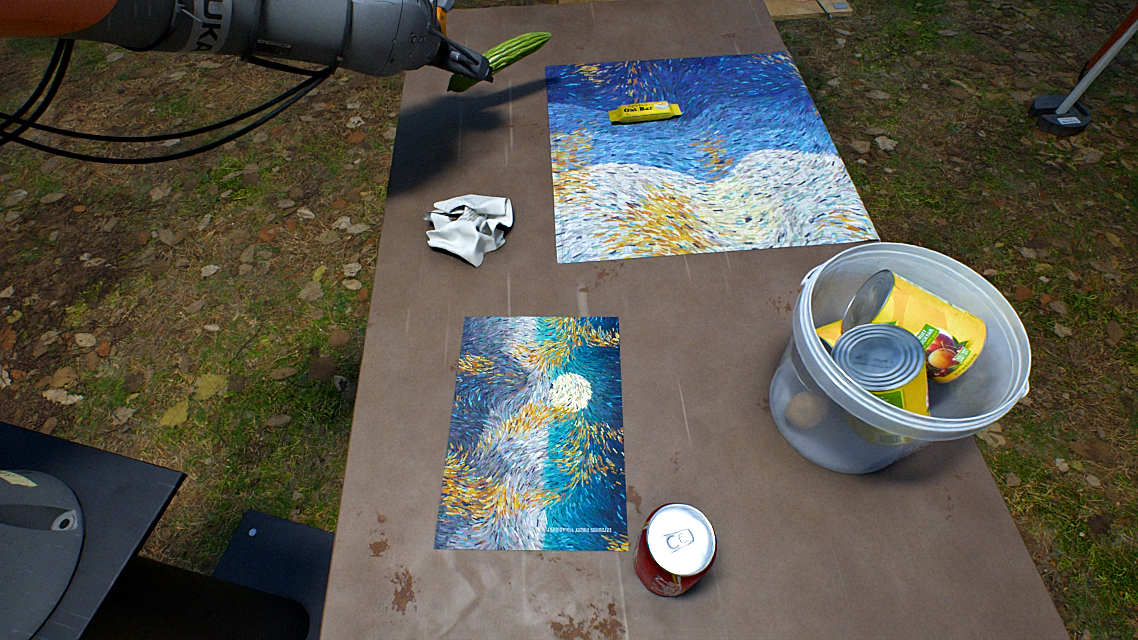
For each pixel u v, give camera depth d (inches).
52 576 24.61
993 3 107.75
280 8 22.28
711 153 37.45
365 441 26.99
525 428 27.16
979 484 25.33
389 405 27.99
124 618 31.18
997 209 79.13
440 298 31.48
